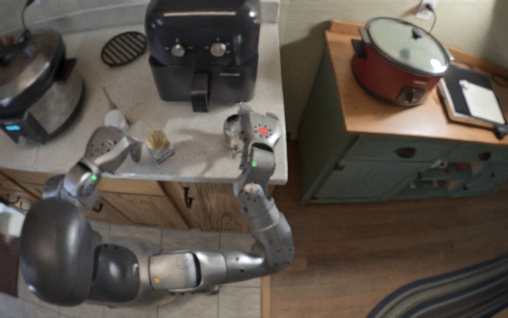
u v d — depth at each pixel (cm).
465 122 89.5
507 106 97.7
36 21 88.7
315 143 129.9
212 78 71.4
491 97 92.6
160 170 73.6
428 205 168.6
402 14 92.9
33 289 23.7
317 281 146.6
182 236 154.6
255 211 50.1
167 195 95.1
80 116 79.9
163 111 81.7
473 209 167.7
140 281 41.6
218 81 72.5
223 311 137.3
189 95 77.6
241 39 60.4
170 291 43.4
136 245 45.8
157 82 72.8
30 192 106.5
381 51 73.9
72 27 95.4
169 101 79.8
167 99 79.0
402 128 85.5
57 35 62.9
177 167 74.2
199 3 56.9
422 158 102.5
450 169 133.1
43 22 89.1
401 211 166.4
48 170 72.9
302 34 108.6
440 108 91.1
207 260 46.4
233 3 57.2
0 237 138.2
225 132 70.7
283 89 141.0
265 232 50.6
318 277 147.6
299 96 145.7
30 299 124.4
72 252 27.0
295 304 140.5
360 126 84.7
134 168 73.4
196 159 75.5
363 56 79.6
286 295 142.7
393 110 88.5
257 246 54.7
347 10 95.6
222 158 76.0
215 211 108.4
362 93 90.6
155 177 74.2
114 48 93.4
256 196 49.5
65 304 25.5
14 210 133.5
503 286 137.4
